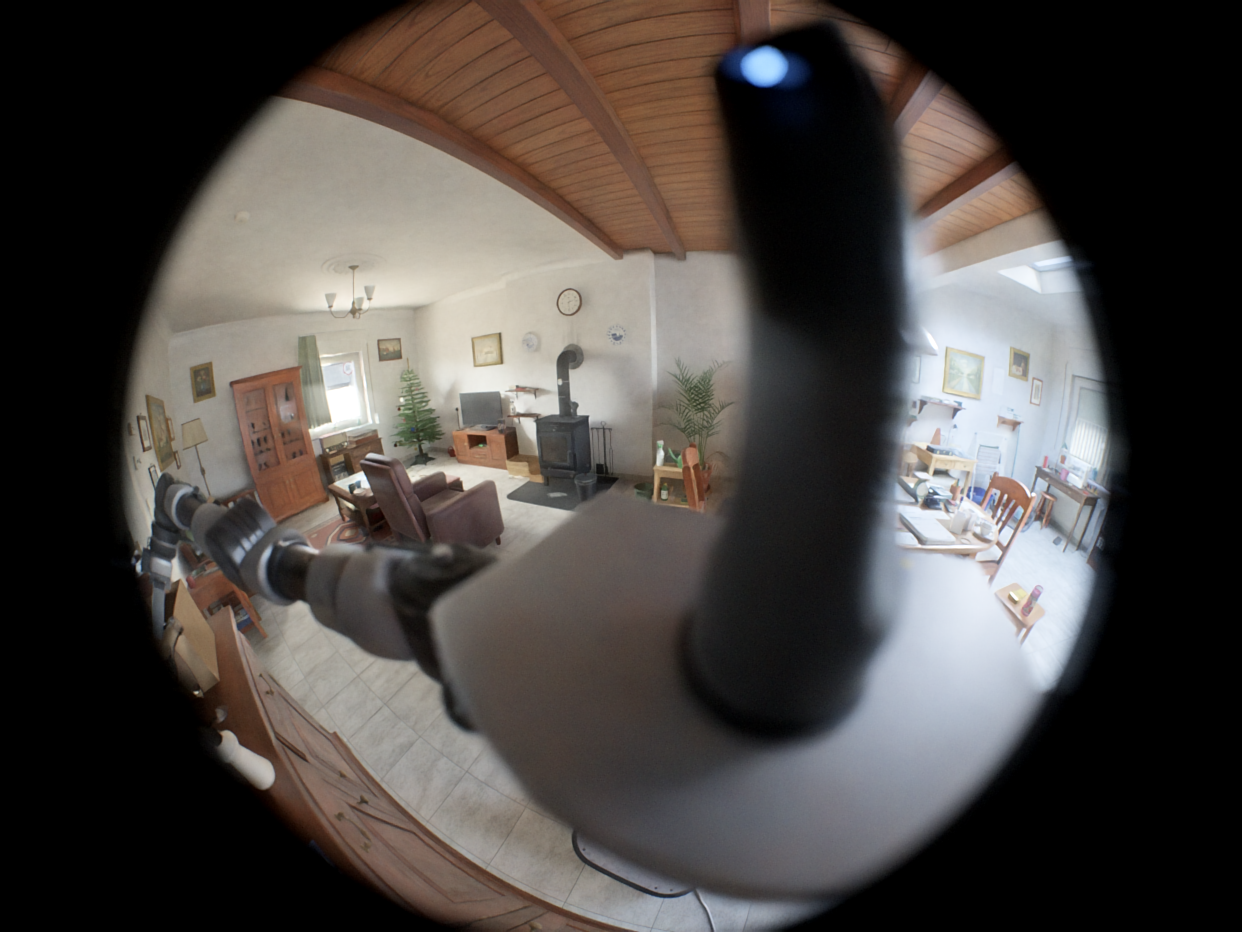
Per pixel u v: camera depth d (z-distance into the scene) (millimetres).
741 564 62
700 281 3013
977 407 2054
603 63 544
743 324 52
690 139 1049
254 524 185
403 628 169
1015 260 578
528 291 3500
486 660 92
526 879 351
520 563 151
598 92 685
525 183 1339
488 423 4355
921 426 2491
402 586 173
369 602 167
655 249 2926
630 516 198
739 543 62
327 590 167
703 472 3063
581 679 88
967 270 1105
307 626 1243
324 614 162
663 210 1816
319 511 2845
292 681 822
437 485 2474
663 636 105
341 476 3542
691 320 3195
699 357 3298
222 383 1654
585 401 3703
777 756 53
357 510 2536
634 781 53
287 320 2409
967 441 2223
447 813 545
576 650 100
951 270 1265
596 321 3339
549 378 3779
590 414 3733
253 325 1922
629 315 3190
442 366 4713
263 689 313
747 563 60
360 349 3736
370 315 3750
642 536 175
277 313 2141
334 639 1234
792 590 51
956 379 2110
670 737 66
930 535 920
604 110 768
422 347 4777
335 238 1355
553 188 1570
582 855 391
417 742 821
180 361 974
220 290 930
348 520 2587
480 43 345
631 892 326
